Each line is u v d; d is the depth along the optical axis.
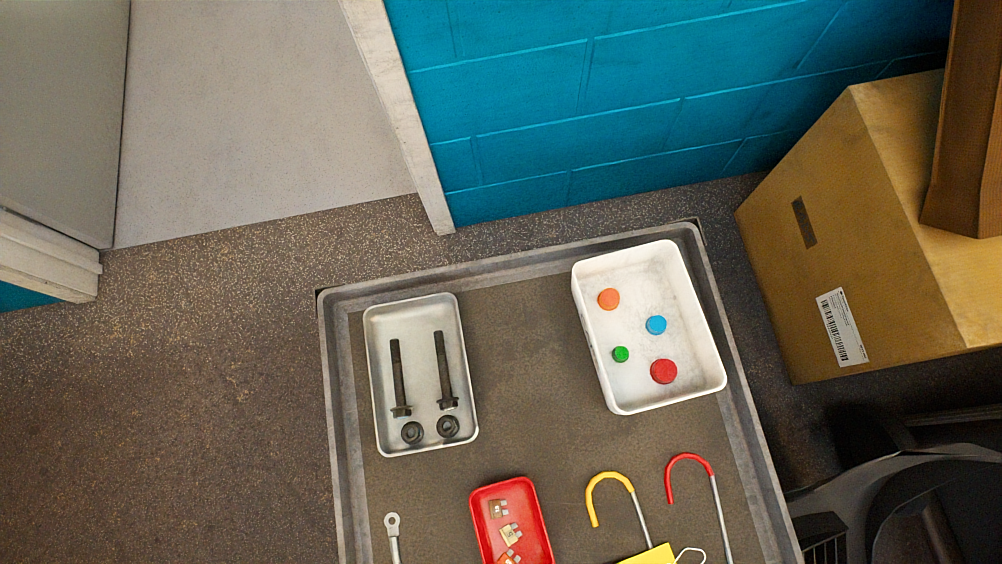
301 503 1.329
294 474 1.351
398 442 0.582
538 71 0.941
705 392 0.528
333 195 1.574
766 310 1.414
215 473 1.361
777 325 1.370
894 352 0.973
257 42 1.754
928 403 1.326
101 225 1.522
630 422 0.580
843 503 1.038
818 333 1.197
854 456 1.240
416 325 0.620
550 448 0.576
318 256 1.522
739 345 1.390
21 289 1.392
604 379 0.542
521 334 0.614
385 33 0.780
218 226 1.564
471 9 0.783
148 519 1.336
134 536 1.326
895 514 1.130
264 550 1.302
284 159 1.619
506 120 1.066
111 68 1.670
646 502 0.555
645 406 0.541
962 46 0.749
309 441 1.373
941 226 0.836
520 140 1.145
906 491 0.971
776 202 1.267
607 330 0.607
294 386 1.416
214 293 1.505
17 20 1.346
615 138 1.208
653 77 1.017
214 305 1.494
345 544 0.529
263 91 1.696
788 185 1.205
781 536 0.525
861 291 1.030
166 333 1.477
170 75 1.732
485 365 0.606
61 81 1.458
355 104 1.664
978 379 1.337
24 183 1.291
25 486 1.375
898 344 0.959
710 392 0.528
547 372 0.600
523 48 0.884
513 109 1.035
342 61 1.715
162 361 1.454
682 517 0.550
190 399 1.420
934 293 0.860
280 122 1.658
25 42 1.360
